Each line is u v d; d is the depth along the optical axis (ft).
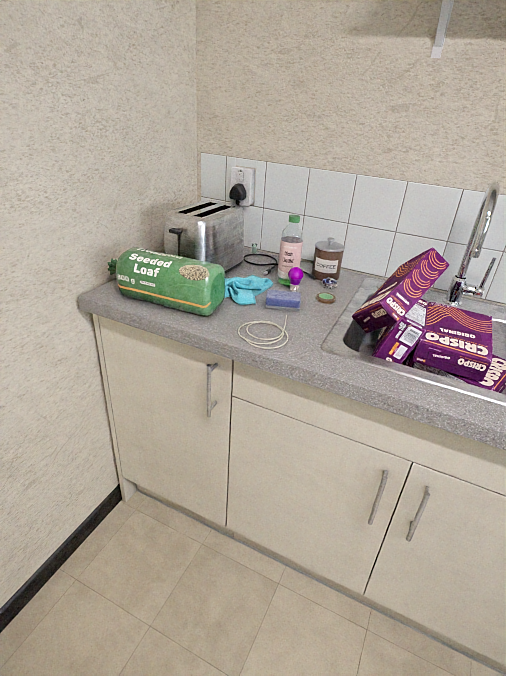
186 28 4.125
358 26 3.646
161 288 3.497
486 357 3.080
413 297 3.211
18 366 3.423
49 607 4.254
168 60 4.020
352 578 4.010
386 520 3.469
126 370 4.105
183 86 4.323
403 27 3.514
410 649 4.126
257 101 4.301
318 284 4.273
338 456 3.384
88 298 3.702
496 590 3.285
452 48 3.436
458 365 3.176
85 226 3.656
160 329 3.443
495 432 2.553
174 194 4.689
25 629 4.074
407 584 3.707
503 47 3.297
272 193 4.664
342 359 3.106
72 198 3.450
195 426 4.023
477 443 2.785
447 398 2.779
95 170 3.587
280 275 4.178
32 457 3.839
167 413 4.125
